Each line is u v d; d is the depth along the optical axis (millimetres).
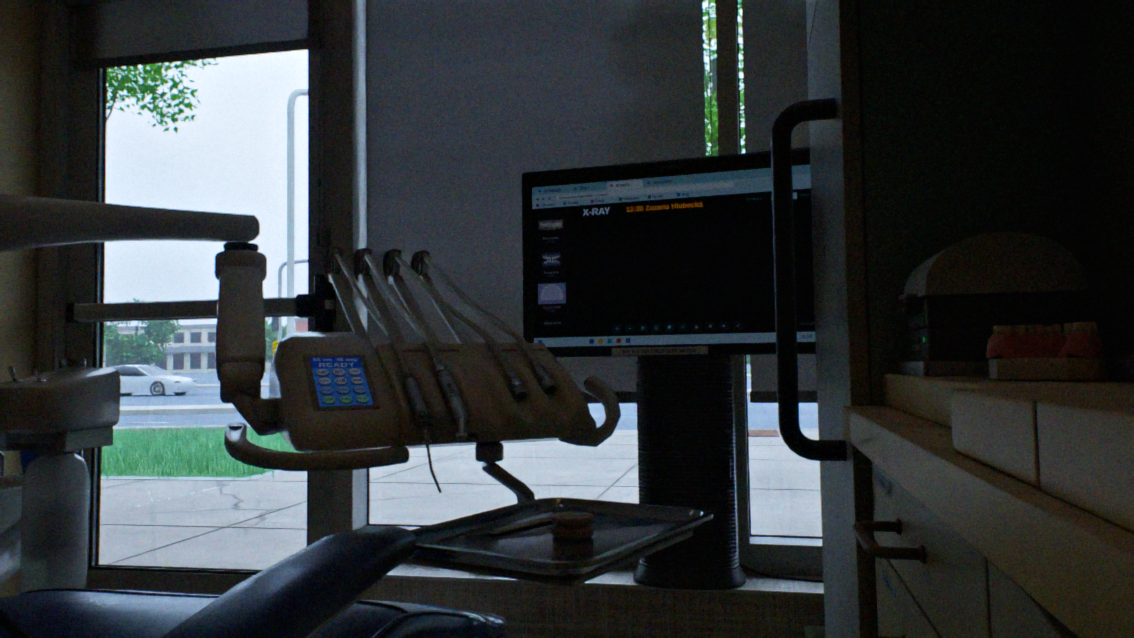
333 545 728
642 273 1439
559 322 1481
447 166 2442
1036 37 822
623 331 1445
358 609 891
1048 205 812
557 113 2382
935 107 838
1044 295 691
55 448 1191
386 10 2507
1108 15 749
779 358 915
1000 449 338
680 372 2044
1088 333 511
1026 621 325
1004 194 821
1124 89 720
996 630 399
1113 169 744
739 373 2178
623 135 2339
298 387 1039
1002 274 698
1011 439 323
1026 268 695
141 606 918
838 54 877
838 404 967
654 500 2050
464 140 2435
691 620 2013
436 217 2441
